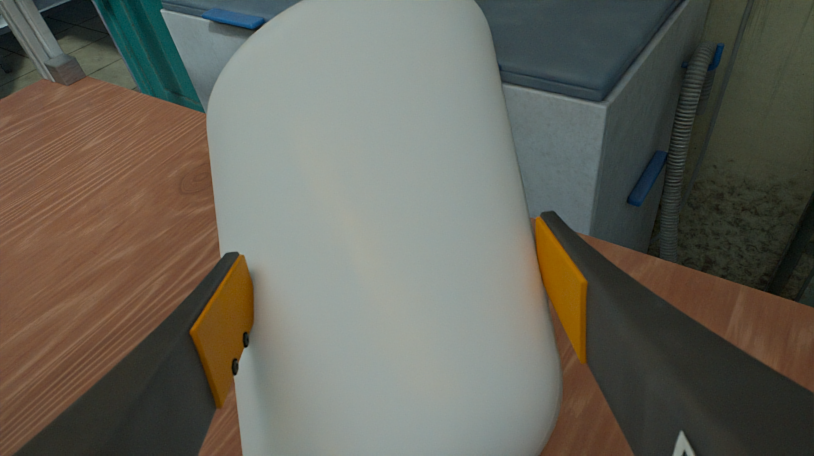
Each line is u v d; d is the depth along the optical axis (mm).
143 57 2057
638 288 87
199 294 106
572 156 622
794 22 837
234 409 417
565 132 607
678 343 73
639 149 771
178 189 639
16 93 896
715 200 1104
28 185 686
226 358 107
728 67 886
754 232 1098
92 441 69
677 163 849
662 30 666
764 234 1088
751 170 1022
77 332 494
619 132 638
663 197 893
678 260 1255
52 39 886
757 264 1140
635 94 642
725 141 1016
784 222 1047
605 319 86
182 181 650
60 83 899
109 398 77
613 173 683
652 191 1004
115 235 591
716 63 797
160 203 623
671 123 929
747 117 966
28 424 429
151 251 564
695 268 1240
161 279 531
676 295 444
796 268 1093
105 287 533
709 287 446
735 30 891
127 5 1891
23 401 446
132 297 518
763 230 1084
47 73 898
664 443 69
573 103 578
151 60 2049
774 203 1035
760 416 59
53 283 546
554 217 120
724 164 1045
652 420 72
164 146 715
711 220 1139
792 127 932
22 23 845
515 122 640
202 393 96
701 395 63
